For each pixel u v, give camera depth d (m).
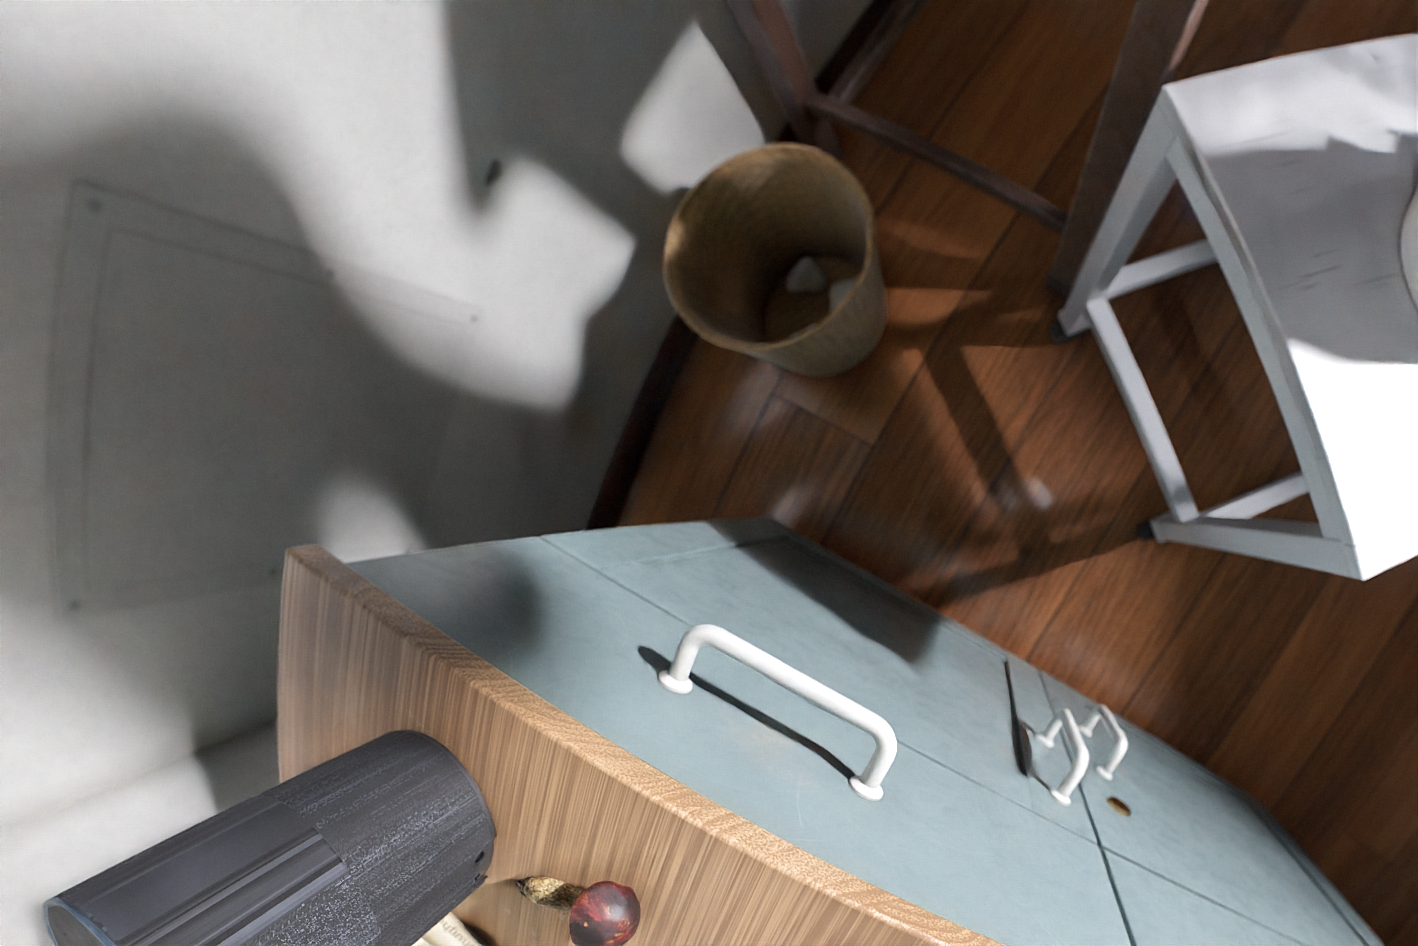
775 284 0.801
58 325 0.120
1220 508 0.751
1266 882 0.620
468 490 0.558
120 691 0.233
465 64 0.256
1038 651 1.021
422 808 0.183
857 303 0.631
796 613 0.561
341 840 0.146
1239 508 0.750
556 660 0.263
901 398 0.883
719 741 0.293
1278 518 0.949
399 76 0.221
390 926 0.158
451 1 0.212
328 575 0.184
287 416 0.296
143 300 0.158
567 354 0.595
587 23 0.314
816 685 0.314
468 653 0.212
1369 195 0.294
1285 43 0.659
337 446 0.356
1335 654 1.029
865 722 0.318
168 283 0.167
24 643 0.157
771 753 0.313
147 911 0.082
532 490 0.678
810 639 0.520
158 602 0.246
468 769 0.213
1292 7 0.631
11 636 0.148
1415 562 0.971
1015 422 0.899
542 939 0.244
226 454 0.259
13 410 0.115
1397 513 0.369
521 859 0.228
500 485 0.610
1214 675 1.039
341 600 0.186
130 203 0.125
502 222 0.391
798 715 0.369
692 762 0.265
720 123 0.553
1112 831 0.493
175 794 0.279
